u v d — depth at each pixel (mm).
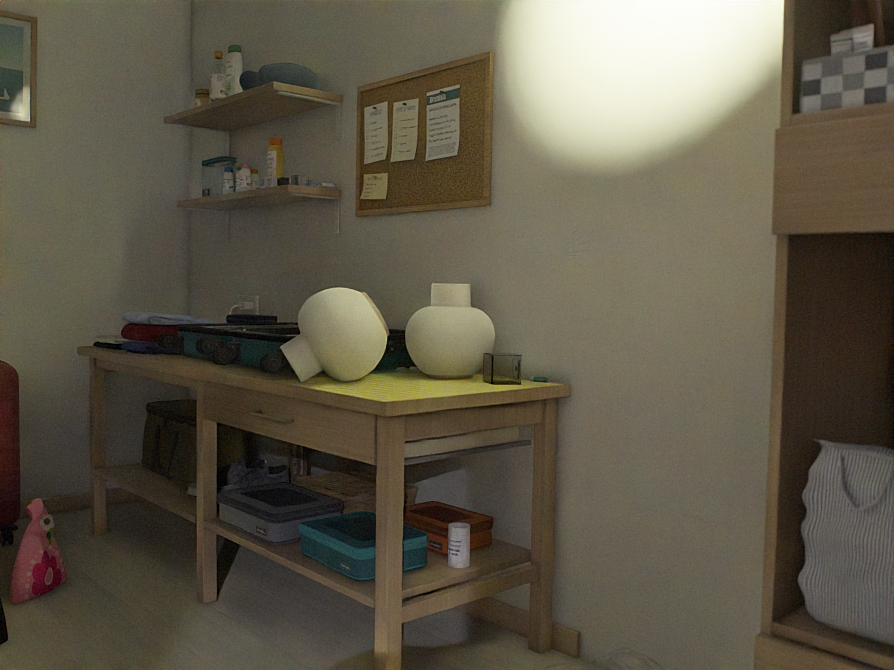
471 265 2528
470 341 2239
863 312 1423
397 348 2525
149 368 2750
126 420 3746
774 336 1250
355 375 2140
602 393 2182
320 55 3087
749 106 1867
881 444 1506
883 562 1139
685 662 2015
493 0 2438
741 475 1900
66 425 3574
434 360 2253
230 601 2609
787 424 1259
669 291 2029
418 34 2683
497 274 2450
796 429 1280
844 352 1381
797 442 1284
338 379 2159
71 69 3512
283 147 3284
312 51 3125
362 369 2133
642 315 2087
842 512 1199
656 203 2050
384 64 2813
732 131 1898
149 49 3728
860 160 1133
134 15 3675
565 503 2280
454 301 2291
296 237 3228
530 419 2211
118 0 3625
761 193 1851
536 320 2343
